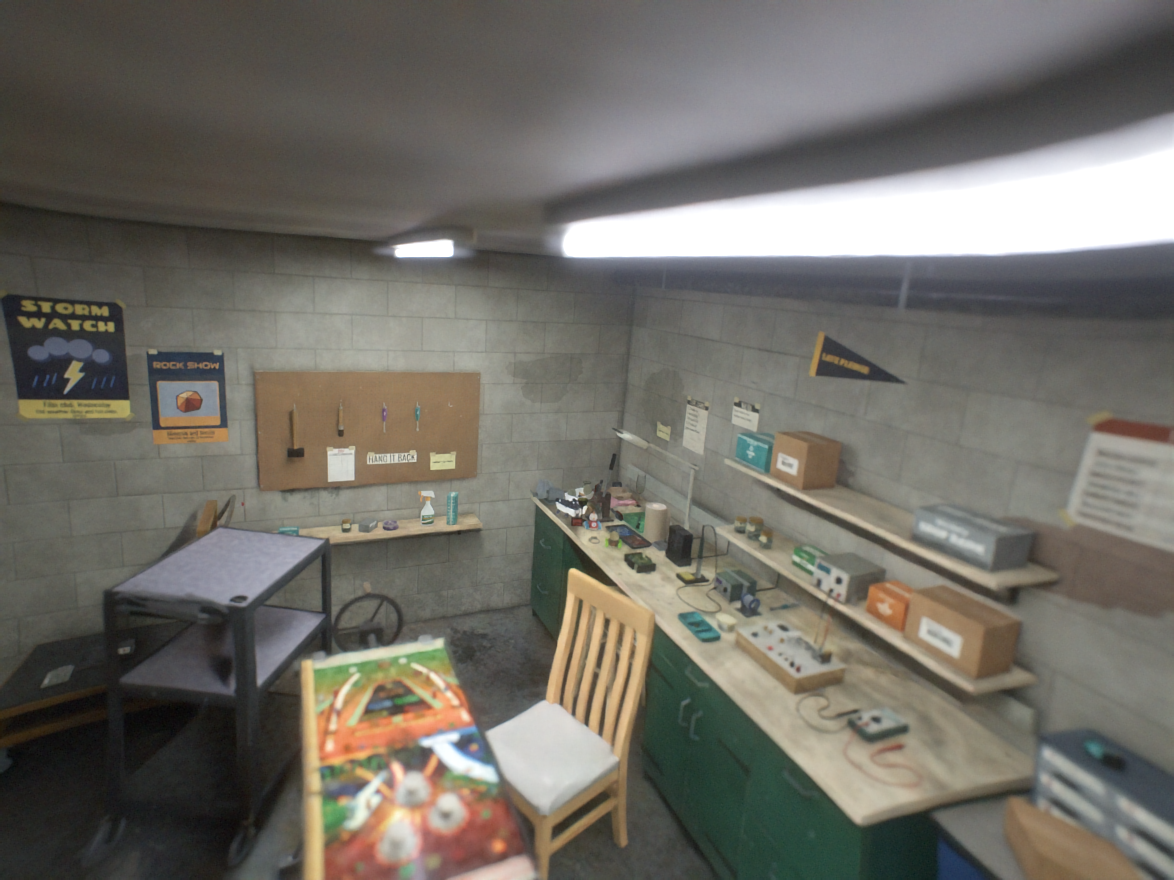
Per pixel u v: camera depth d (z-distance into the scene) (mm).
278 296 3528
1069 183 484
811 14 311
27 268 3112
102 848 2635
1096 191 438
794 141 569
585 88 451
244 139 739
